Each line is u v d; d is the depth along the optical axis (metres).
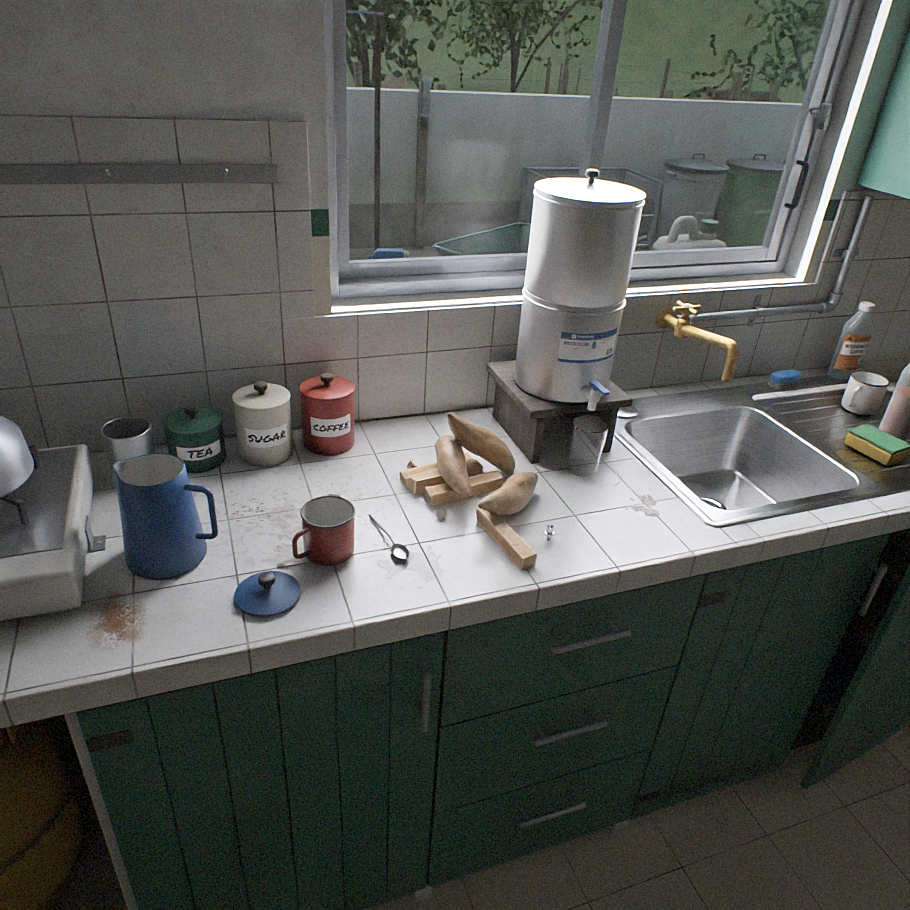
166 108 1.176
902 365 2.141
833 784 1.918
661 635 1.362
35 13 1.060
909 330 2.058
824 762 1.759
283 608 1.072
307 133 1.267
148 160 1.196
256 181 1.264
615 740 1.498
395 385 1.573
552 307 1.341
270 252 1.339
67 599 1.022
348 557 1.182
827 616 1.539
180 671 0.991
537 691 1.317
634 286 1.714
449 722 1.273
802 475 1.646
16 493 1.142
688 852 1.735
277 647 1.030
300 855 1.322
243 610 1.065
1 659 0.971
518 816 1.519
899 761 1.993
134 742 1.042
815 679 1.666
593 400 1.388
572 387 1.411
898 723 1.921
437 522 1.292
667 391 1.816
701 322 1.779
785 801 1.866
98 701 0.969
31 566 1.005
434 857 1.487
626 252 1.303
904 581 1.455
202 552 1.157
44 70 1.097
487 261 1.630
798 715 1.729
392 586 1.142
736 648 1.478
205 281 1.325
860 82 1.617
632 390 1.808
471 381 1.635
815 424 1.721
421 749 1.285
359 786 1.278
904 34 1.576
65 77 1.110
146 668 0.974
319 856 1.344
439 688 1.216
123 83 1.139
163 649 1.004
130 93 1.149
